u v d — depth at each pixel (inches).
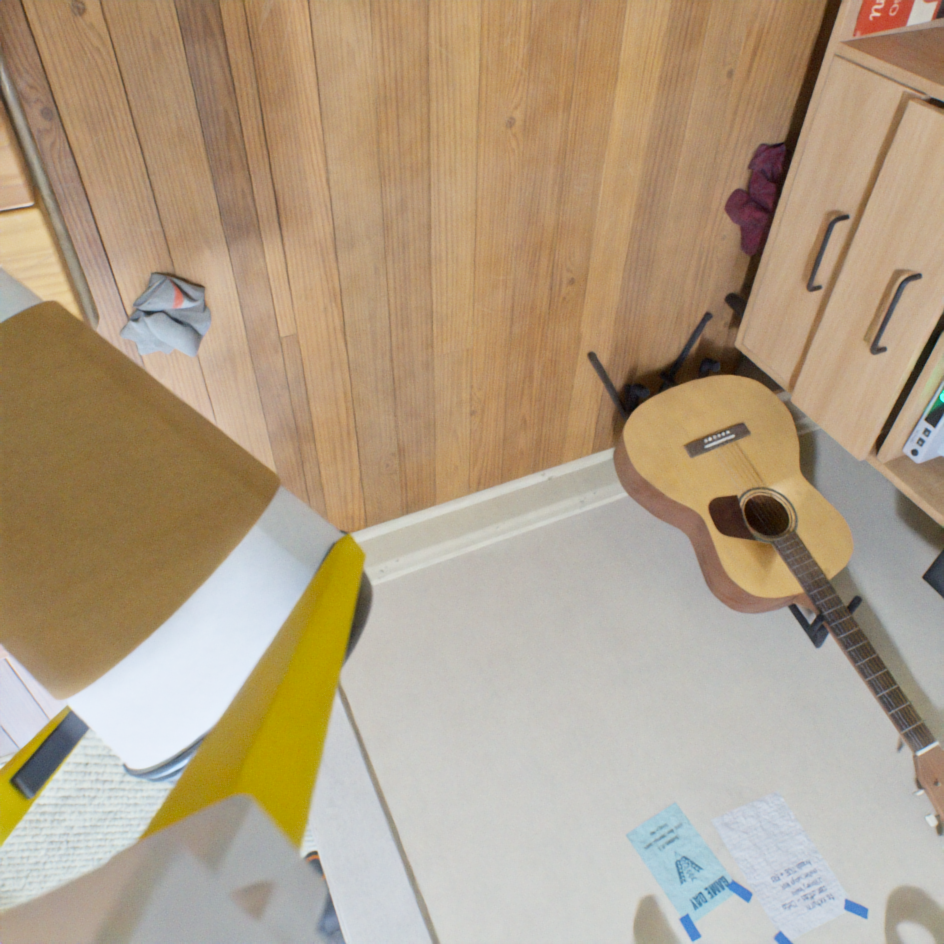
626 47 49.71
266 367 53.73
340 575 5.69
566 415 70.89
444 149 48.90
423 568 67.97
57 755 6.37
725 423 65.10
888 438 56.05
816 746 57.33
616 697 59.74
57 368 5.58
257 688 4.31
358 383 58.11
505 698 59.46
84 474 5.44
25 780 6.04
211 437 6.30
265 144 44.04
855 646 56.16
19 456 5.30
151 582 5.51
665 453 63.25
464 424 65.89
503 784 54.82
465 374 62.19
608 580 67.52
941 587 61.11
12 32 35.96
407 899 48.80
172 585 5.55
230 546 5.81
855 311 53.59
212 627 5.67
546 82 48.91
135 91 39.62
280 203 46.63
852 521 72.98
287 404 56.56
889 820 53.68
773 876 50.95
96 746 73.07
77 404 5.55
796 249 58.62
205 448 6.12
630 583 67.35
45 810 75.45
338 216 48.76
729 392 66.69
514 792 54.45
